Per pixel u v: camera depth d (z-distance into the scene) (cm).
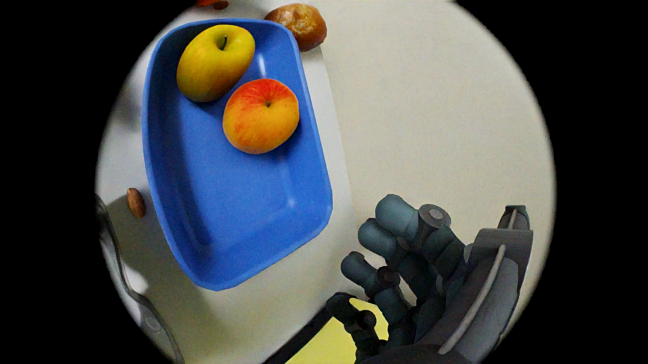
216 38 9.5
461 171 22.2
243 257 16.3
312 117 19.6
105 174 7.0
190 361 10.6
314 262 26.9
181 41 9.2
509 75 10.9
